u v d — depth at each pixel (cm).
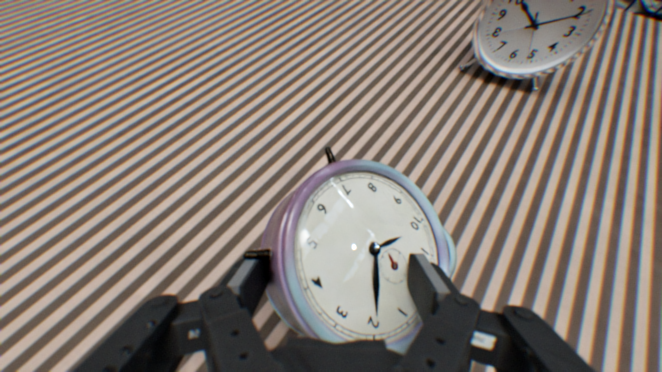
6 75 30.4
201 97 29.7
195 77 31.5
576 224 22.9
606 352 17.8
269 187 23.7
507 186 24.8
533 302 19.4
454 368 6.4
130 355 7.3
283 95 30.4
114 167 24.2
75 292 18.6
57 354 16.6
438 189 24.3
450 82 32.8
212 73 32.0
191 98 29.5
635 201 24.4
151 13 38.8
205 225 21.6
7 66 31.2
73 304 18.1
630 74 35.2
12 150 24.8
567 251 21.6
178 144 26.0
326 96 30.6
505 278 20.2
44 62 31.9
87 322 17.6
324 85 31.6
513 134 28.5
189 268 19.7
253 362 6.5
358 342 8.0
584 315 19.0
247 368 6.3
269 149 26.1
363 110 29.6
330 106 29.7
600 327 18.6
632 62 36.8
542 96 32.1
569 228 22.7
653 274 20.8
